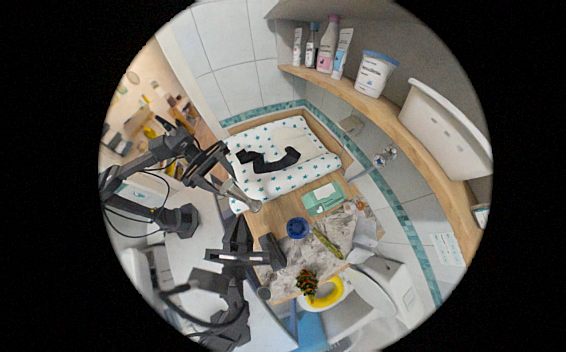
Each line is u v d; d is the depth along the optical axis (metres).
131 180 0.290
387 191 0.316
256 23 0.175
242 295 0.108
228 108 0.438
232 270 0.118
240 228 0.187
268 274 0.273
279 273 0.291
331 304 0.448
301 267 0.306
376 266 0.349
